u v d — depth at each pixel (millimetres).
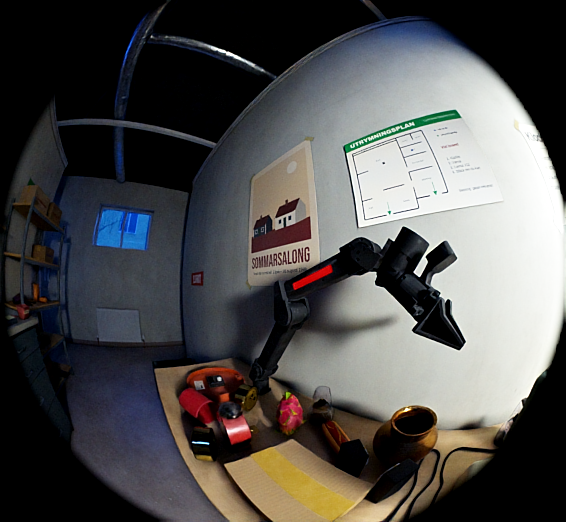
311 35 689
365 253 304
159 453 475
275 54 977
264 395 525
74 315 1436
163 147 2237
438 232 300
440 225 295
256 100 1037
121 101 701
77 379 661
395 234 383
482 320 197
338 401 438
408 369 314
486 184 185
